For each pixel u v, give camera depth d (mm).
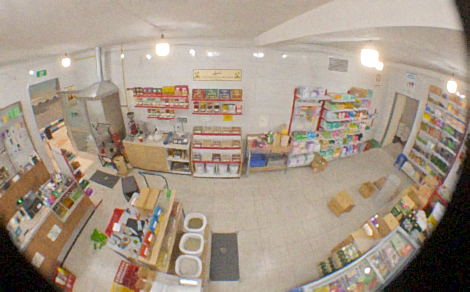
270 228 1829
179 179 3057
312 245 1294
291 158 3219
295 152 3132
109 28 1276
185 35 2561
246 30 2037
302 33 1023
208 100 3028
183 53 2973
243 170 3401
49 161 1896
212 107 3271
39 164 1416
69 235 808
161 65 3043
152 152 2989
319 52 2887
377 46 1366
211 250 1489
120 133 3521
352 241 787
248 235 1747
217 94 3013
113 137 2944
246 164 3348
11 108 948
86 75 3108
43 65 1909
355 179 2396
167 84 3151
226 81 3115
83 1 504
